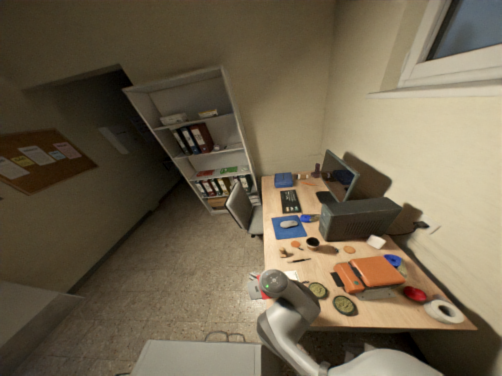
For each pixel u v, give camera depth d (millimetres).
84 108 1966
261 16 1080
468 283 551
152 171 2905
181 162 1766
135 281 1576
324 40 1158
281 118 1573
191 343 598
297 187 1411
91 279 1691
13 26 1150
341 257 768
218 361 543
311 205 1156
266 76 1326
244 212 1371
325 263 755
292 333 344
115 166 2228
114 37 1178
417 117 626
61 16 1107
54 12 1094
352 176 789
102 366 1049
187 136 1442
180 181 3709
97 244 1847
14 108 1405
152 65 1293
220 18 1093
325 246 836
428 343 772
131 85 2774
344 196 887
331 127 1433
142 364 570
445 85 541
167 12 1079
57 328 1310
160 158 3182
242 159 1912
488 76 467
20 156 1380
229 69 1298
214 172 1936
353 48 937
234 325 1121
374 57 790
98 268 1806
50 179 1542
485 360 541
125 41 1192
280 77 1328
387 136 797
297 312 367
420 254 726
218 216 2292
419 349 836
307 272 732
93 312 1376
